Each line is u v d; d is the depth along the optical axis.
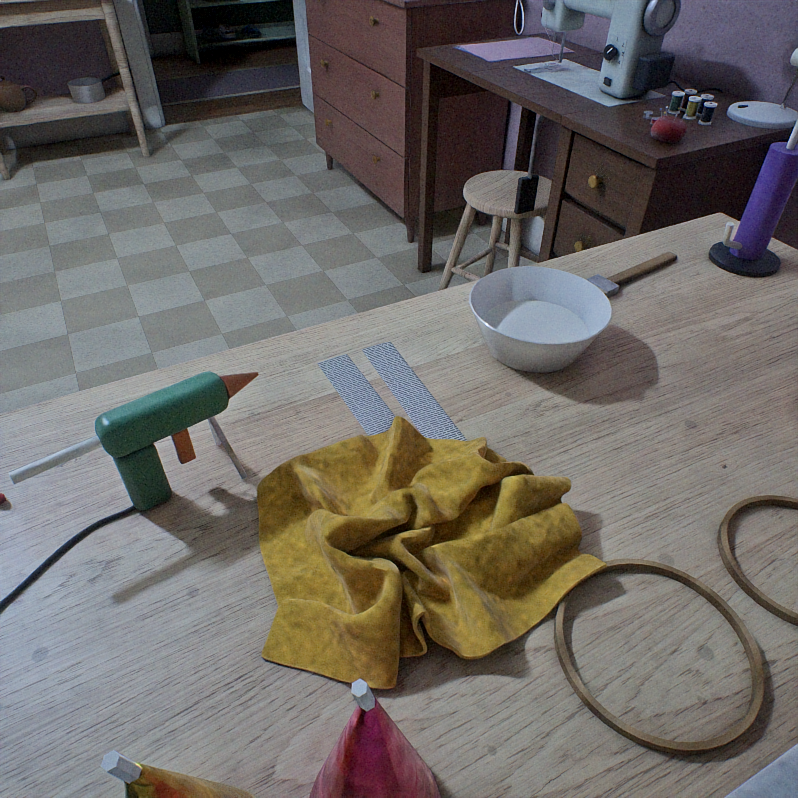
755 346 0.794
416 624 0.469
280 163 3.196
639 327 0.824
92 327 2.110
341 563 0.484
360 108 2.503
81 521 0.585
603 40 1.898
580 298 0.794
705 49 1.618
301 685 0.472
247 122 3.662
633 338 0.806
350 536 0.511
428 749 0.439
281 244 2.552
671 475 0.631
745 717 0.448
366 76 2.372
